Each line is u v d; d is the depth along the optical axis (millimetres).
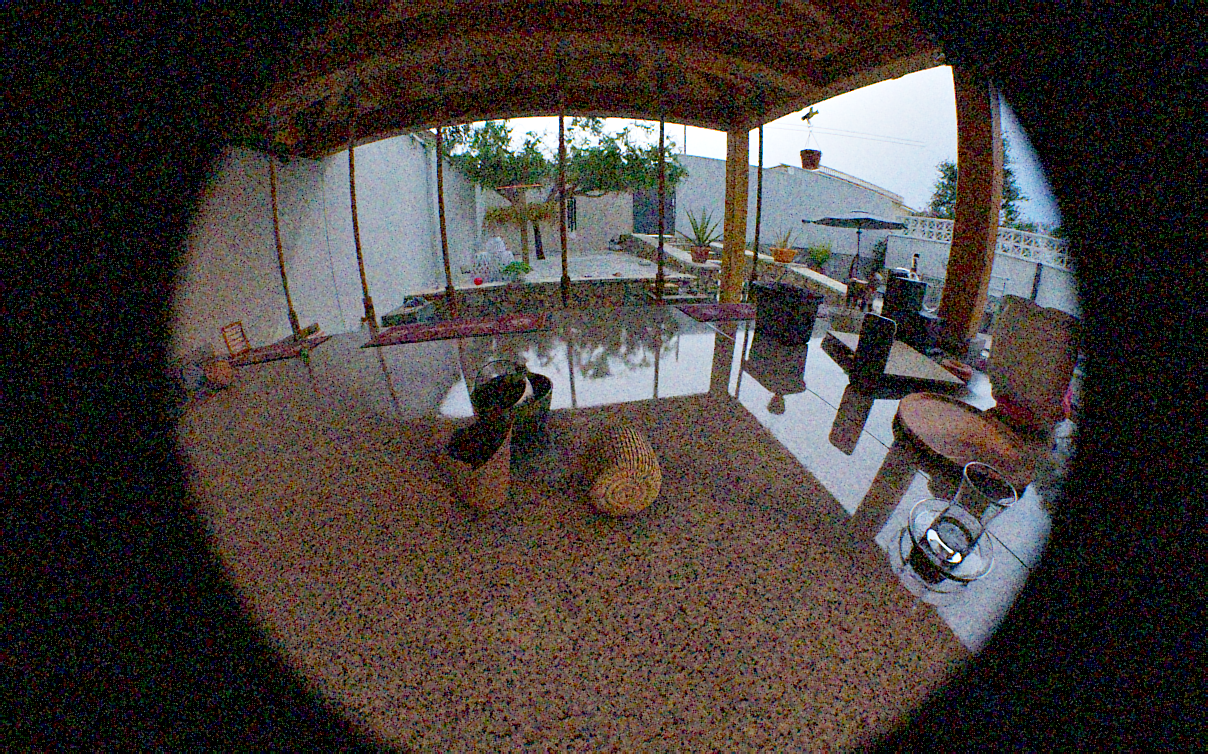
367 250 2238
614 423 435
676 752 93
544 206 3858
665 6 962
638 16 783
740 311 1065
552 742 98
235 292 859
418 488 295
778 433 401
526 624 176
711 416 448
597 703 125
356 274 2093
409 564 206
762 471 333
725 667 144
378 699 94
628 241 7290
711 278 3740
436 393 507
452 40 692
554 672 144
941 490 252
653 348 718
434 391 514
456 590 194
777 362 639
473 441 307
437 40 673
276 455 293
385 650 130
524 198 3892
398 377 566
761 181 1223
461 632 161
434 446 263
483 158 4481
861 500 270
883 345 452
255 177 842
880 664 114
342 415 417
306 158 1232
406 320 2618
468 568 215
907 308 749
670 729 108
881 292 6710
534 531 261
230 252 787
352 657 114
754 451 368
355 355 691
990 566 127
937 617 127
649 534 261
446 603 181
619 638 171
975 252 591
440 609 175
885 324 443
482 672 136
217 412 353
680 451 375
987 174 467
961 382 463
